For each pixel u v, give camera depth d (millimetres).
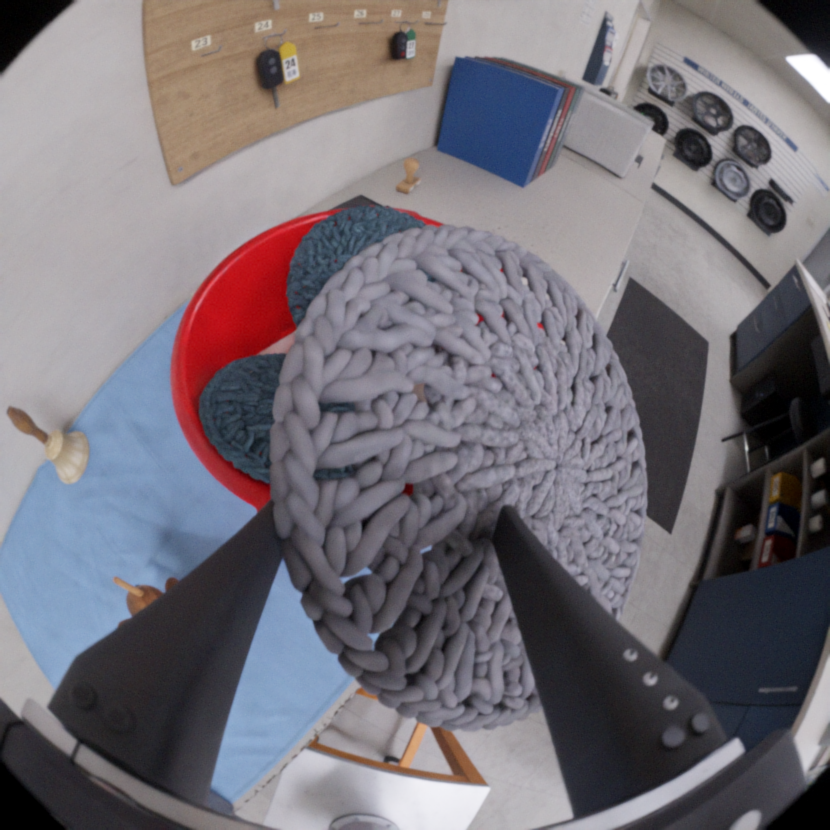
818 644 368
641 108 2228
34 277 235
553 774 899
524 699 106
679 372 1803
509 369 126
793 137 1130
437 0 362
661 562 1338
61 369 348
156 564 346
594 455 149
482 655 96
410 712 81
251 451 276
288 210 598
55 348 322
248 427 290
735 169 1984
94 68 112
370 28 356
